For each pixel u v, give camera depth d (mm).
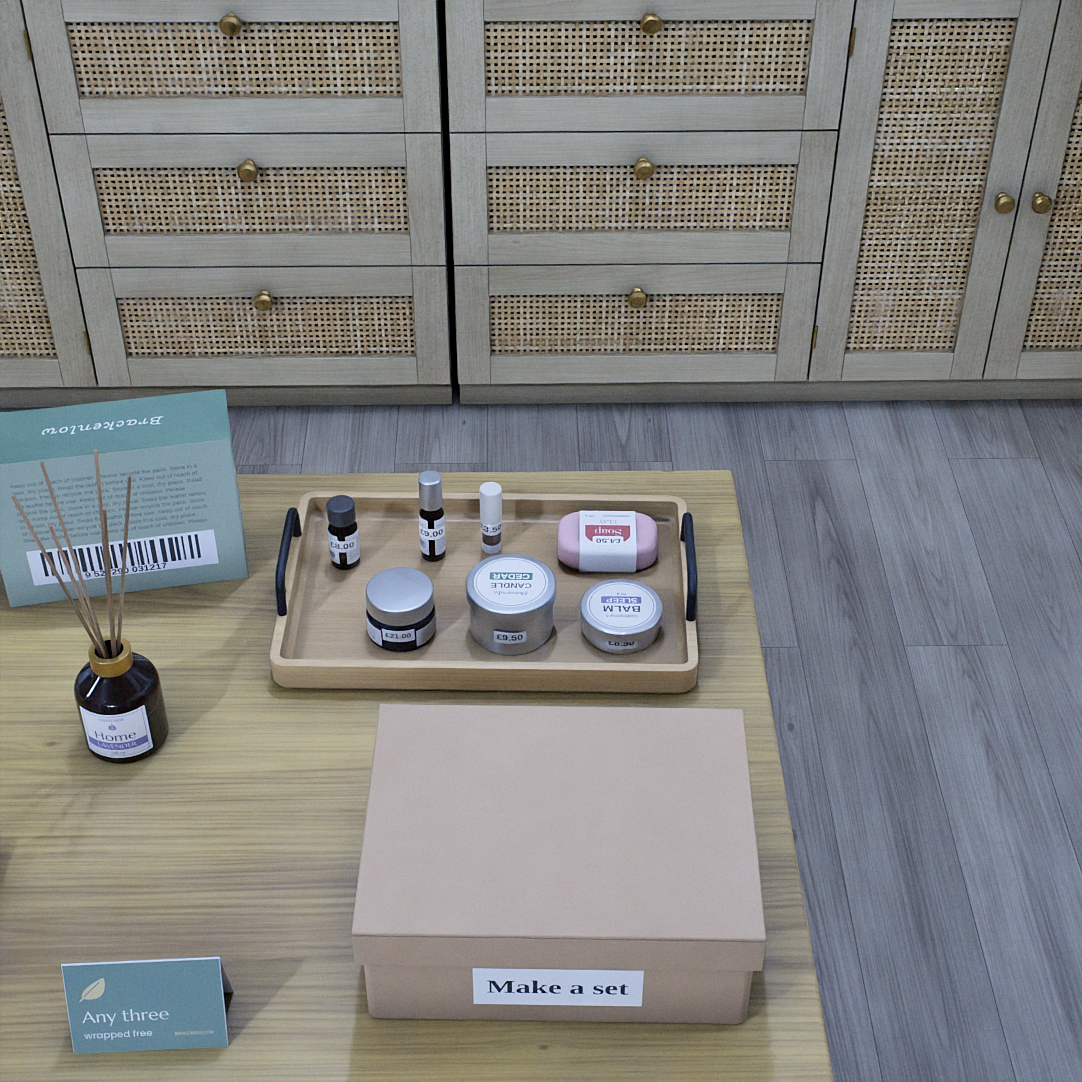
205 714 1375
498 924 1100
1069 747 2438
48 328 2992
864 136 2672
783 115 2646
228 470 1420
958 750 2433
